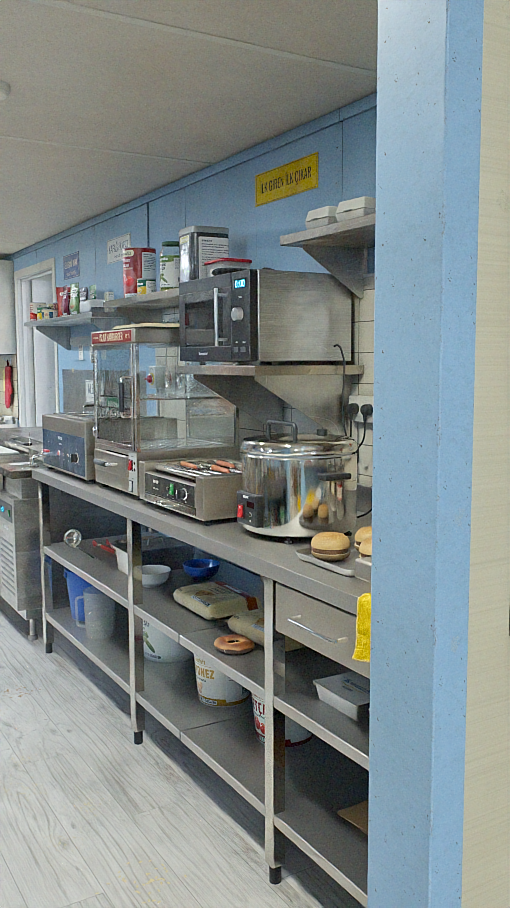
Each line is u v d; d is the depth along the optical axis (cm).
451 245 85.5
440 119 84.2
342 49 219.1
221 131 296.5
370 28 205.4
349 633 177.0
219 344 266.2
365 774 234.1
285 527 221.2
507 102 88.5
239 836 238.6
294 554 210.5
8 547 406.1
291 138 292.8
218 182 343.7
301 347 257.8
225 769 237.4
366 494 266.9
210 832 240.7
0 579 425.4
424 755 92.1
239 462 289.7
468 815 95.7
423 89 86.0
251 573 332.4
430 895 92.9
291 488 219.7
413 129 87.7
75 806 255.1
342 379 271.1
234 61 227.6
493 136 87.9
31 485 396.6
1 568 421.5
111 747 294.1
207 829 242.2
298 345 257.1
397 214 90.6
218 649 241.6
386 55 90.7
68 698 337.2
